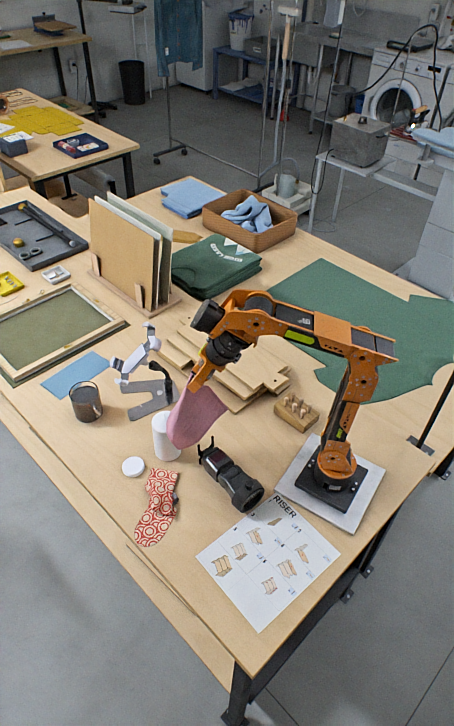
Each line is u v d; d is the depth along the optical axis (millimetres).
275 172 4725
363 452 1338
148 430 1371
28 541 2066
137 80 5794
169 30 3976
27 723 1627
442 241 3153
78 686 1705
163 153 4758
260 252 2180
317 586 1081
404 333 1812
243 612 1038
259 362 1489
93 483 1247
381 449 1346
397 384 1627
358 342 922
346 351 911
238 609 1042
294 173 4721
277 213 2331
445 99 4099
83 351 1589
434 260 3257
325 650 1804
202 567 1104
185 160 4867
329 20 2926
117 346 1610
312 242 2258
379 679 1744
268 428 1387
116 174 4598
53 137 2959
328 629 1855
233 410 1415
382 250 3775
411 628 1865
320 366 1684
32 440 2066
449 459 2261
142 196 2535
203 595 1061
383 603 1927
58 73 5448
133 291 1742
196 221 2366
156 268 1637
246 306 905
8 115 3203
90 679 1720
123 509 1199
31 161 2707
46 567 1991
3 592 1918
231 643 996
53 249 2006
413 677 1751
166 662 1763
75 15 5288
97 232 1764
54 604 1892
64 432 1358
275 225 2160
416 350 1748
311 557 1126
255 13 5896
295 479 1259
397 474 1291
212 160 4885
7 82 5161
